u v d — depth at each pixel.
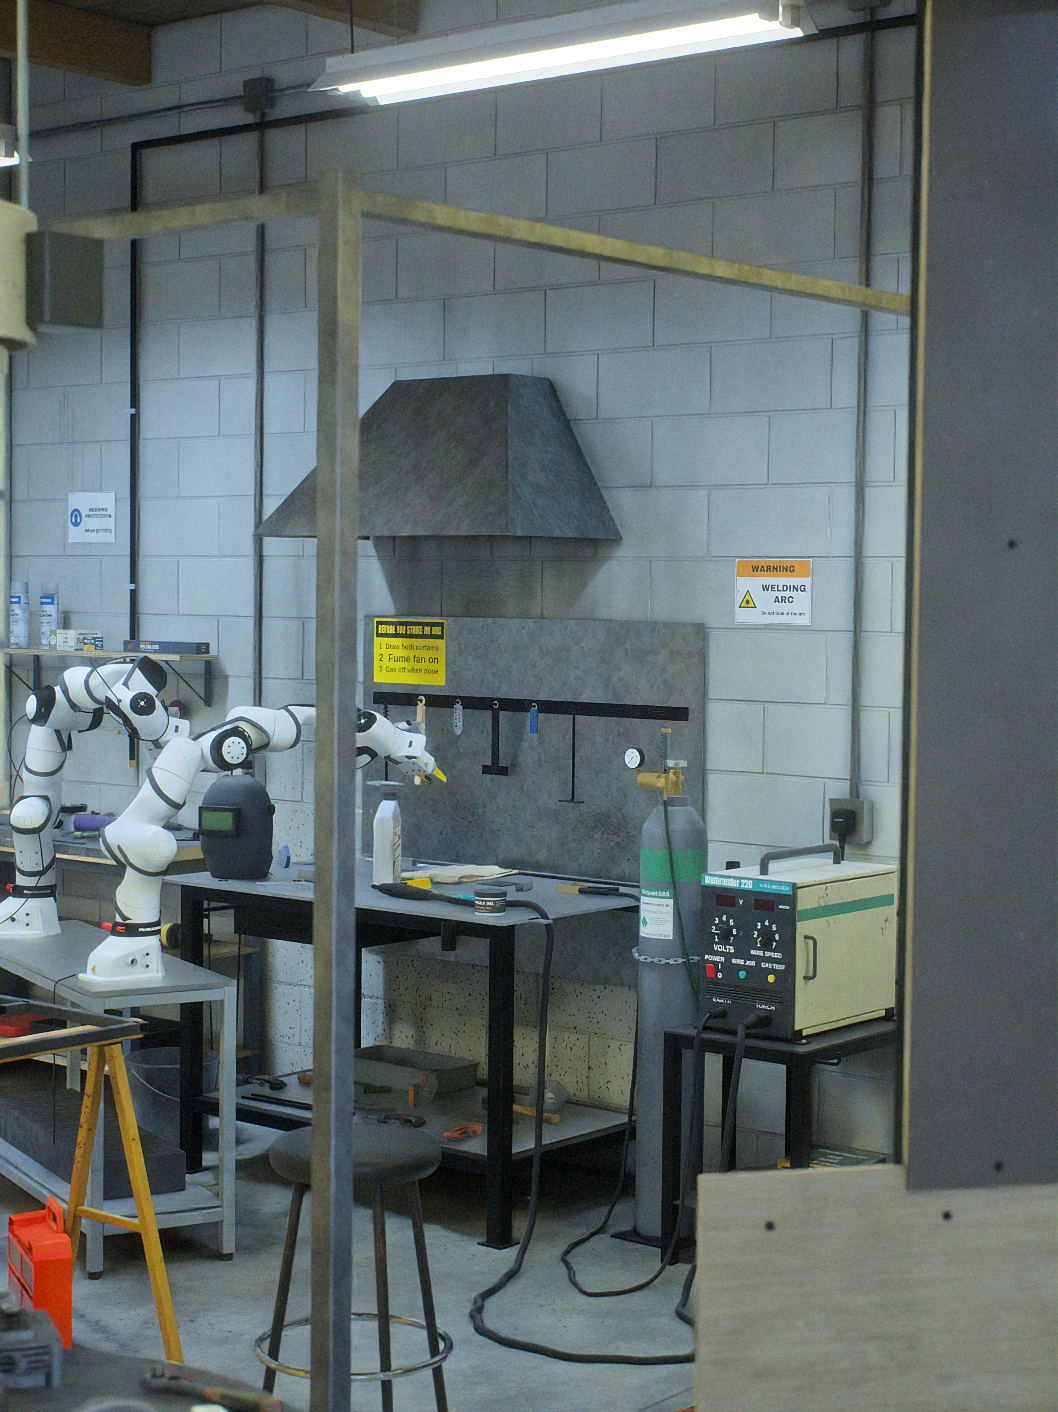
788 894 5.847
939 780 2.635
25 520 8.627
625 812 6.910
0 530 2.879
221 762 6.108
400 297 7.428
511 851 7.190
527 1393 5.086
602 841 6.967
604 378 6.928
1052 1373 2.713
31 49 7.730
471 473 6.729
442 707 7.342
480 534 6.559
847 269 6.394
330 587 3.028
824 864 6.233
